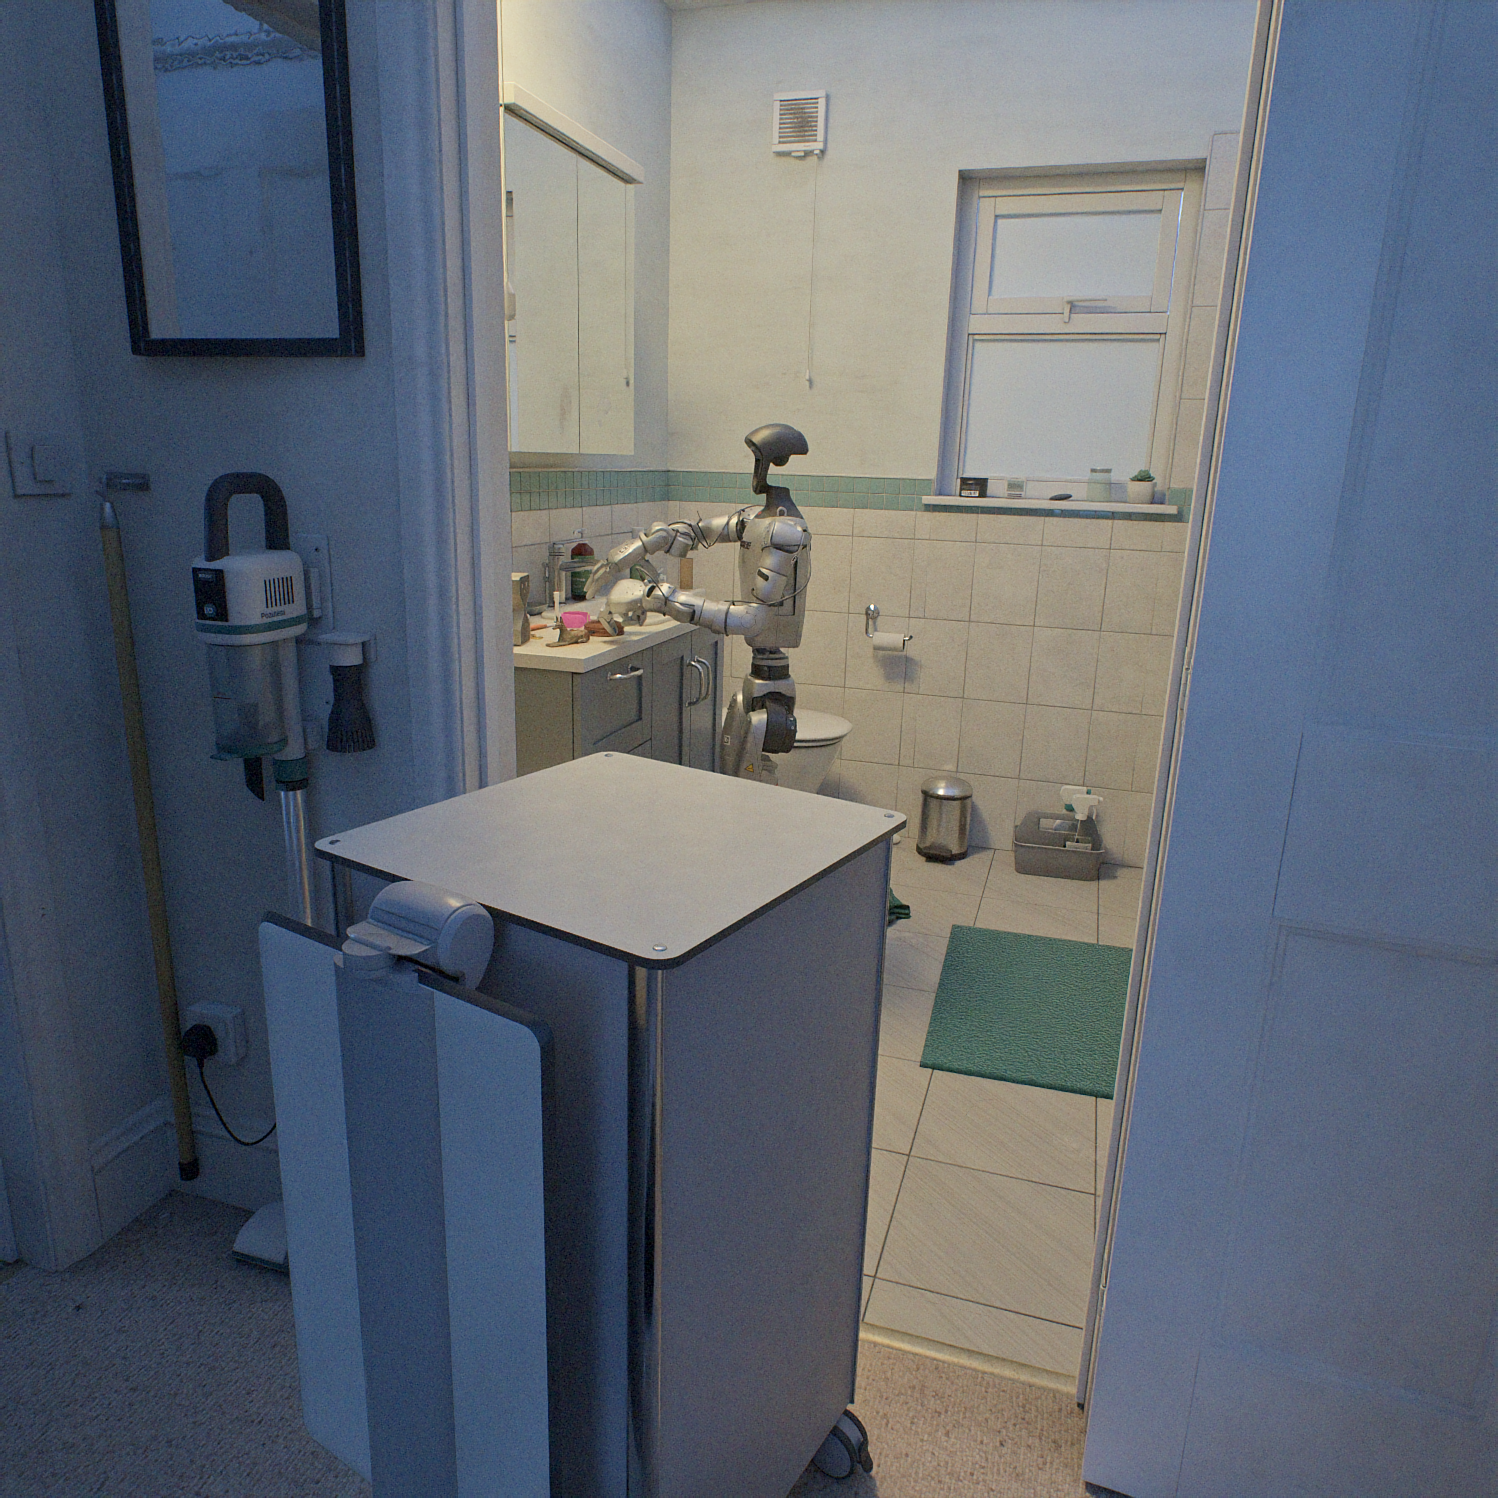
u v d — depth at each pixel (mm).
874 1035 1250
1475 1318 1168
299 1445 1404
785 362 3509
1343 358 1003
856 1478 1381
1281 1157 1204
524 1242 848
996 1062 2334
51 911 1592
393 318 1367
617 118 3088
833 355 3458
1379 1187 1173
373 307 1391
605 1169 930
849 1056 1202
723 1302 1042
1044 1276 1736
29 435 1491
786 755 3283
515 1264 860
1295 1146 1196
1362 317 990
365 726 1500
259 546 1531
